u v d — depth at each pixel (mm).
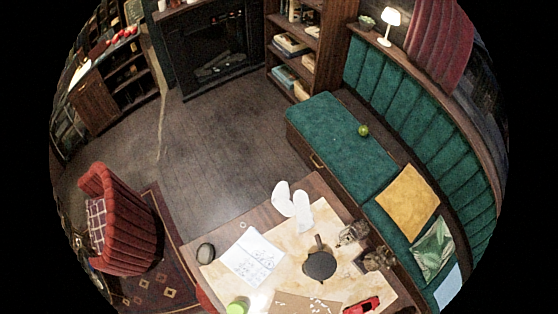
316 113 1562
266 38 1928
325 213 916
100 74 1493
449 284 825
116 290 1116
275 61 2233
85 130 2071
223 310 686
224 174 1824
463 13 413
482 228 788
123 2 2856
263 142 1984
